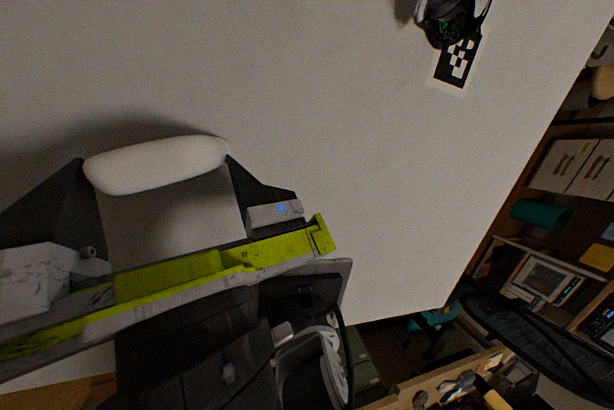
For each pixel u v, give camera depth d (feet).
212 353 0.218
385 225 1.041
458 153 0.988
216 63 0.545
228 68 0.558
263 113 0.635
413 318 3.265
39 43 0.435
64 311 0.209
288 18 0.554
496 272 6.724
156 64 0.508
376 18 0.623
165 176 0.333
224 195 0.706
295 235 0.406
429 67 0.748
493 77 0.861
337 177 0.823
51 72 0.458
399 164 0.899
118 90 0.506
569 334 2.347
